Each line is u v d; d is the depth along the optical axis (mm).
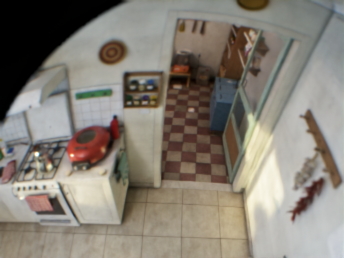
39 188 1560
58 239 2158
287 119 1857
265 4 955
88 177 1617
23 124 1373
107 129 1835
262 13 1047
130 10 848
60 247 2131
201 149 3239
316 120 1436
